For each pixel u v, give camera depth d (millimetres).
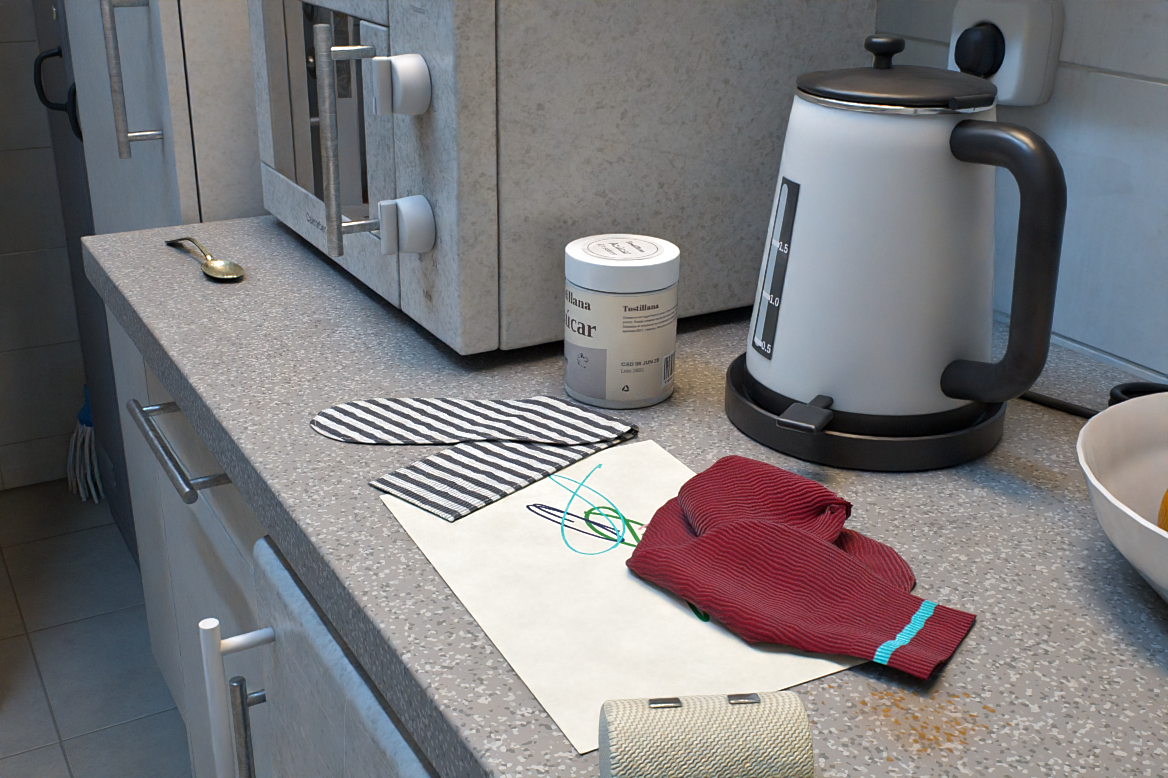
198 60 1224
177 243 1188
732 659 581
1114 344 950
